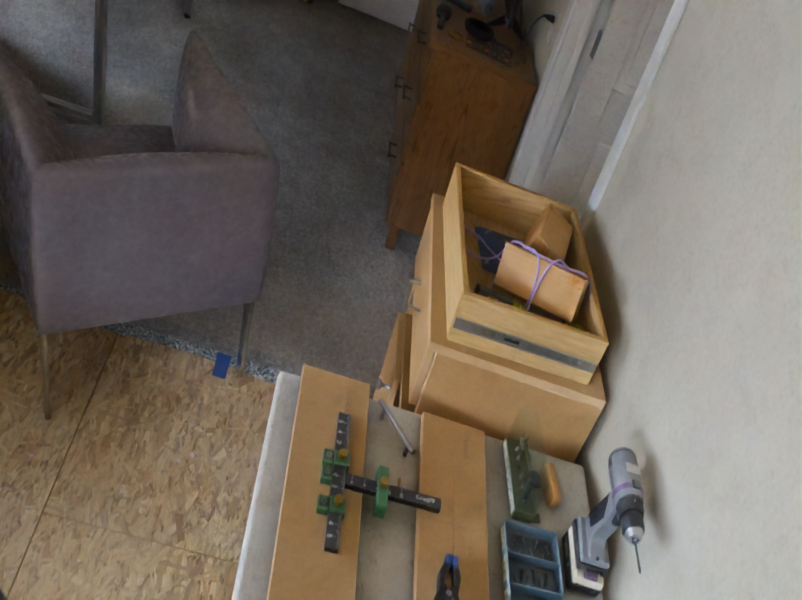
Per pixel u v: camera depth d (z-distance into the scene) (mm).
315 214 3404
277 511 1407
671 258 1622
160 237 2061
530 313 1631
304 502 1392
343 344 2941
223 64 3942
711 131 1552
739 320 1325
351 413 1572
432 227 1921
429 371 1689
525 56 3128
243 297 2386
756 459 1203
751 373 1261
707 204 1513
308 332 2910
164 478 2281
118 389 2418
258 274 2361
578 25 2749
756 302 1285
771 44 1386
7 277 2526
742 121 1439
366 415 1584
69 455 2207
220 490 2329
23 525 2024
